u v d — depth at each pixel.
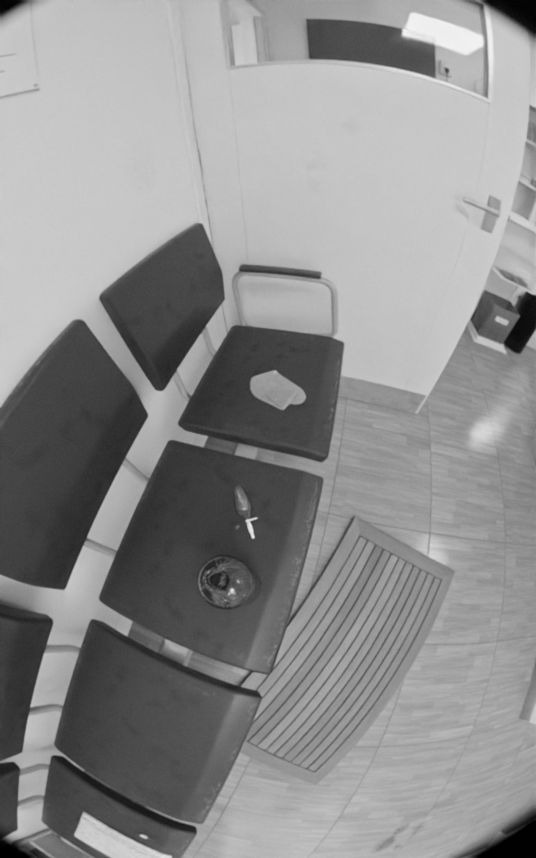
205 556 0.550
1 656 0.217
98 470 0.482
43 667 0.380
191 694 0.373
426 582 0.792
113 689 0.369
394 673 0.622
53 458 0.380
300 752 0.479
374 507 1.009
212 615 0.475
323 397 0.764
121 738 0.290
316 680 0.650
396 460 1.113
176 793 0.201
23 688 0.235
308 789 0.368
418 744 0.414
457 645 0.636
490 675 0.506
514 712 0.331
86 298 0.450
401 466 1.095
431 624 0.697
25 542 0.320
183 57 0.257
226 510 0.606
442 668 0.598
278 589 0.500
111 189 0.384
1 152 0.138
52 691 0.383
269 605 0.481
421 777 0.292
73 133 0.226
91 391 0.446
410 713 0.516
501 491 0.955
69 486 0.410
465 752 0.303
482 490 0.977
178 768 0.253
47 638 0.336
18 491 0.317
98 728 0.297
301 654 0.711
